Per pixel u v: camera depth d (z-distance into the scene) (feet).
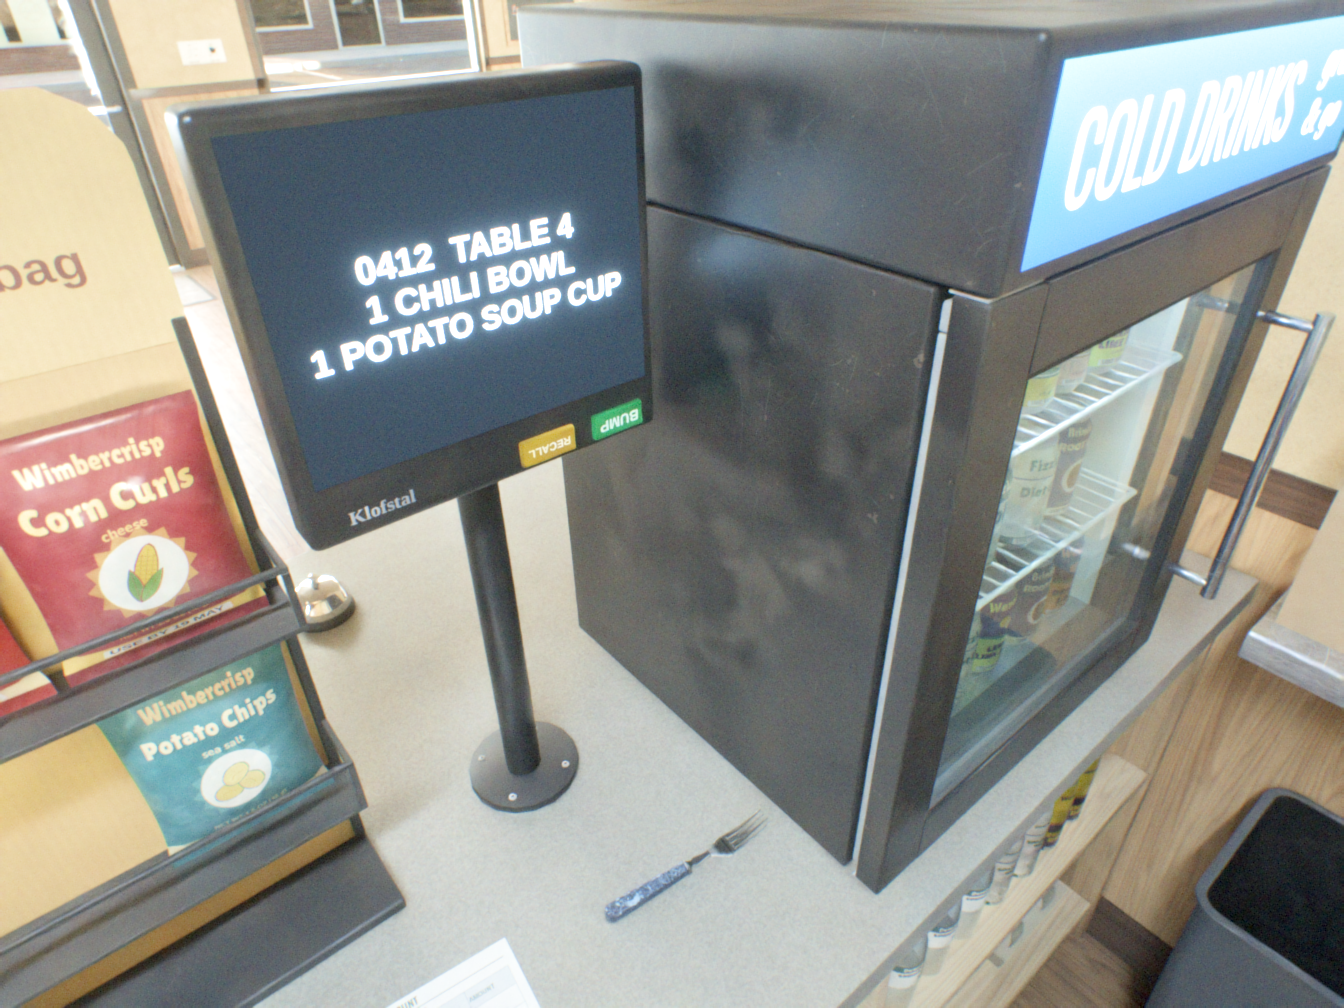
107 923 2.150
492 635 2.619
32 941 2.114
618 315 2.209
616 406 2.340
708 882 2.652
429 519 4.419
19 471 1.646
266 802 2.321
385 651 3.576
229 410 12.368
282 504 10.172
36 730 1.797
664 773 3.010
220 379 13.309
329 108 1.572
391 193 1.706
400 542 4.248
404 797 2.947
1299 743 4.026
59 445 1.687
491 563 2.469
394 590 3.923
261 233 1.583
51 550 1.697
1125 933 5.282
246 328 1.645
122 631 1.787
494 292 1.948
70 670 1.879
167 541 1.829
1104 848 5.056
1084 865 5.229
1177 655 3.456
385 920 2.562
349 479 1.909
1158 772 4.695
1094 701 3.255
